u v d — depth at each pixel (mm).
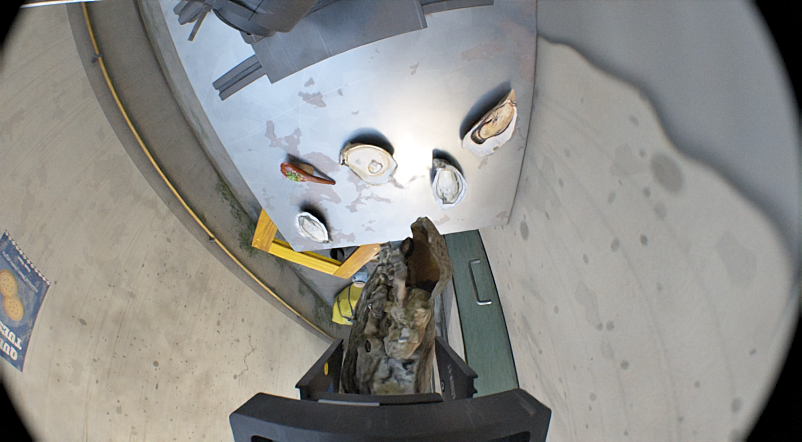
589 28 128
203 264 1167
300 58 216
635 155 128
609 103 144
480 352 862
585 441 143
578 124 201
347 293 2426
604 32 113
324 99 288
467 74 266
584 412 170
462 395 81
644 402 83
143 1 457
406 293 106
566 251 265
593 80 155
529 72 255
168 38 693
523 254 415
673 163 87
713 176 51
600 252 193
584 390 185
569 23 151
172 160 986
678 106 69
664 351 83
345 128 321
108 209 563
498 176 388
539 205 333
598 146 177
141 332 618
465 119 314
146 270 748
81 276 373
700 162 61
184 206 1073
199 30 187
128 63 559
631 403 99
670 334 82
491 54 243
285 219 453
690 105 58
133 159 711
